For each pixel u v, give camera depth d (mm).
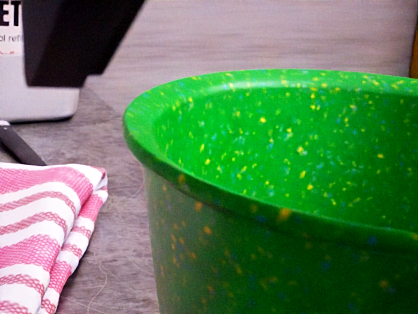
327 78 157
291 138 156
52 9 59
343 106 157
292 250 88
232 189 151
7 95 447
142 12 663
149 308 266
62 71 68
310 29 739
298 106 155
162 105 129
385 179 159
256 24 713
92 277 285
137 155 103
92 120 480
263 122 152
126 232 325
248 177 153
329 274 88
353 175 159
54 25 59
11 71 442
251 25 711
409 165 157
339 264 87
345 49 763
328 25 746
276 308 93
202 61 702
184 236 101
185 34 686
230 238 94
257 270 93
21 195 302
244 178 152
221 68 713
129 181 383
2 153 409
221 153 147
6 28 445
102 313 261
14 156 406
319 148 158
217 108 145
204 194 91
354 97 156
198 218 97
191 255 101
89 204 325
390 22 776
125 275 288
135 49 671
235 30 706
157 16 670
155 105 127
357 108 157
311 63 752
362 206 160
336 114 157
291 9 723
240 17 704
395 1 770
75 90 467
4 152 410
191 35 689
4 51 450
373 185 159
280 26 724
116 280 284
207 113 143
